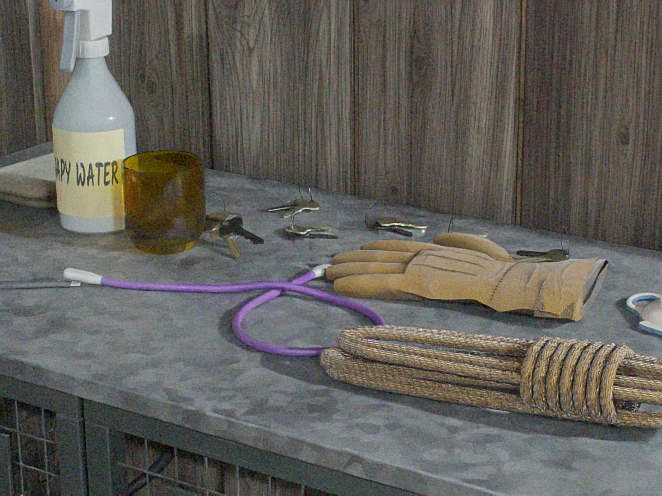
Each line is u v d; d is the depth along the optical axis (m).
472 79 1.640
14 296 1.473
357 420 1.221
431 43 1.654
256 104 1.795
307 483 1.228
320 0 1.713
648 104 1.544
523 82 1.617
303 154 1.779
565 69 1.581
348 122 1.736
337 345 1.337
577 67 1.574
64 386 1.317
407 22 1.663
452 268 1.450
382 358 1.254
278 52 1.760
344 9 1.700
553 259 1.539
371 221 1.666
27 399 1.372
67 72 1.933
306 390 1.273
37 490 2.139
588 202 1.607
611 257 1.557
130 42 1.872
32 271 1.534
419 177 1.706
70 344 1.365
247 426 1.221
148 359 1.334
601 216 1.603
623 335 1.373
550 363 1.195
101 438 1.336
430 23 1.649
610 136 1.575
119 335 1.383
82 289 1.488
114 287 1.492
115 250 1.589
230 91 1.809
